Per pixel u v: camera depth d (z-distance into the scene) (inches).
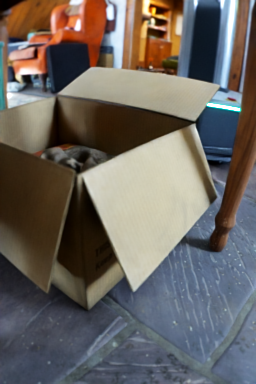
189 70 38.92
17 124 23.49
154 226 14.39
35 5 83.14
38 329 15.45
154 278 19.67
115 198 12.31
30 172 12.19
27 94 78.65
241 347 15.07
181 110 19.78
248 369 13.72
